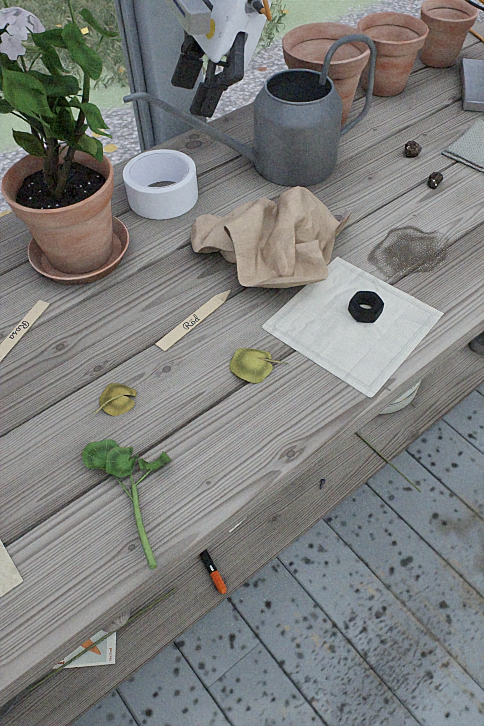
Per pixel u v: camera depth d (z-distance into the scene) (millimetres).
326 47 921
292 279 664
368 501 1418
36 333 690
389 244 769
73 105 617
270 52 2805
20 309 714
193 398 630
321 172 837
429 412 1310
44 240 688
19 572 521
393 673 1189
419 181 849
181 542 535
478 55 1079
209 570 1099
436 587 1291
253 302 712
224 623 1257
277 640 1234
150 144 981
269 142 804
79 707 974
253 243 704
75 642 493
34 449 596
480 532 1364
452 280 727
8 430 612
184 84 750
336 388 633
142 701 1169
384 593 1287
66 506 559
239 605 1279
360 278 731
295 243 740
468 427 1535
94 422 614
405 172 863
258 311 703
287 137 784
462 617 1251
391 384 635
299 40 905
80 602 504
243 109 977
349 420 609
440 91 1001
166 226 800
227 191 844
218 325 691
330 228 783
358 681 1182
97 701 983
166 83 890
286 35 878
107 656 1019
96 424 613
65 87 563
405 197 827
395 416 1306
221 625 1255
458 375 1369
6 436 606
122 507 556
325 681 1184
